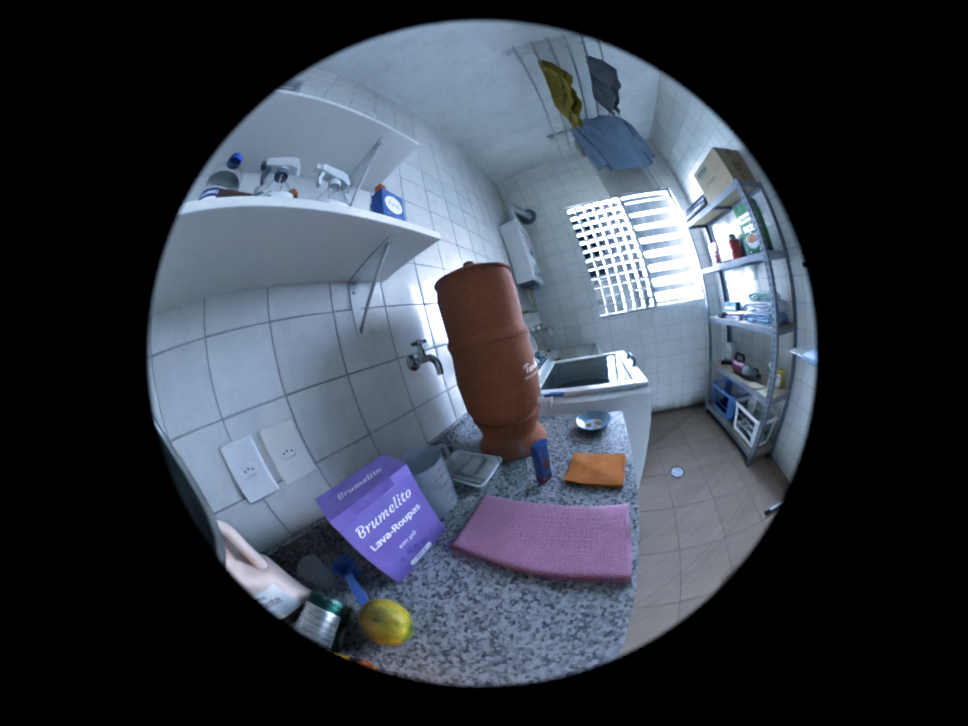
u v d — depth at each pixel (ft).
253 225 0.289
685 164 1.581
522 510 0.939
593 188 4.143
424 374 1.874
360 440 1.189
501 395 1.414
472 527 0.872
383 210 0.784
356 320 1.318
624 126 1.475
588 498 0.877
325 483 0.855
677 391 4.235
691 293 3.534
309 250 0.677
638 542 0.436
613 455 1.111
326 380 1.065
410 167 1.942
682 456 2.623
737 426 1.747
